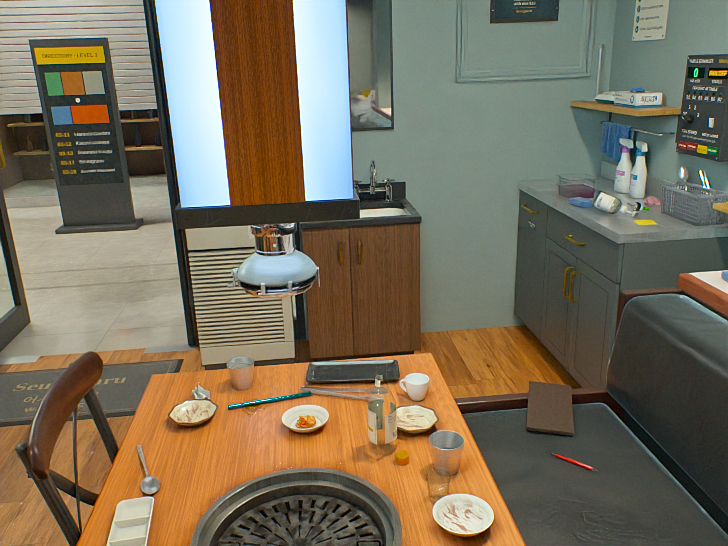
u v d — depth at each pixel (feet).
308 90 2.902
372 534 4.303
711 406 5.523
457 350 12.147
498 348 12.169
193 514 4.290
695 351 5.809
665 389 6.142
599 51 11.302
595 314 9.337
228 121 2.882
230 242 10.843
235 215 3.013
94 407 5.508
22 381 11.518
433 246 12.445
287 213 3.035
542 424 6.690
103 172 21.609
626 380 6.783
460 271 12.662
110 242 20.493
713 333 5.994
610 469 6.059
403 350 11.382
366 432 5.145
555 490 5.792
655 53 10.286
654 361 6.353
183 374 6.220
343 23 2.831
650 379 6.388
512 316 13.079
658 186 10.325
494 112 11.770
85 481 8.726
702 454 5.585
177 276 16.978
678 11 9.630
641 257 8.580
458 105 11.664
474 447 4.900
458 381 10.996
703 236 8.576
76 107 20.903
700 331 6.051
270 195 3.003
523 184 11.857
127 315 14.449
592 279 9.358
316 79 2.891
